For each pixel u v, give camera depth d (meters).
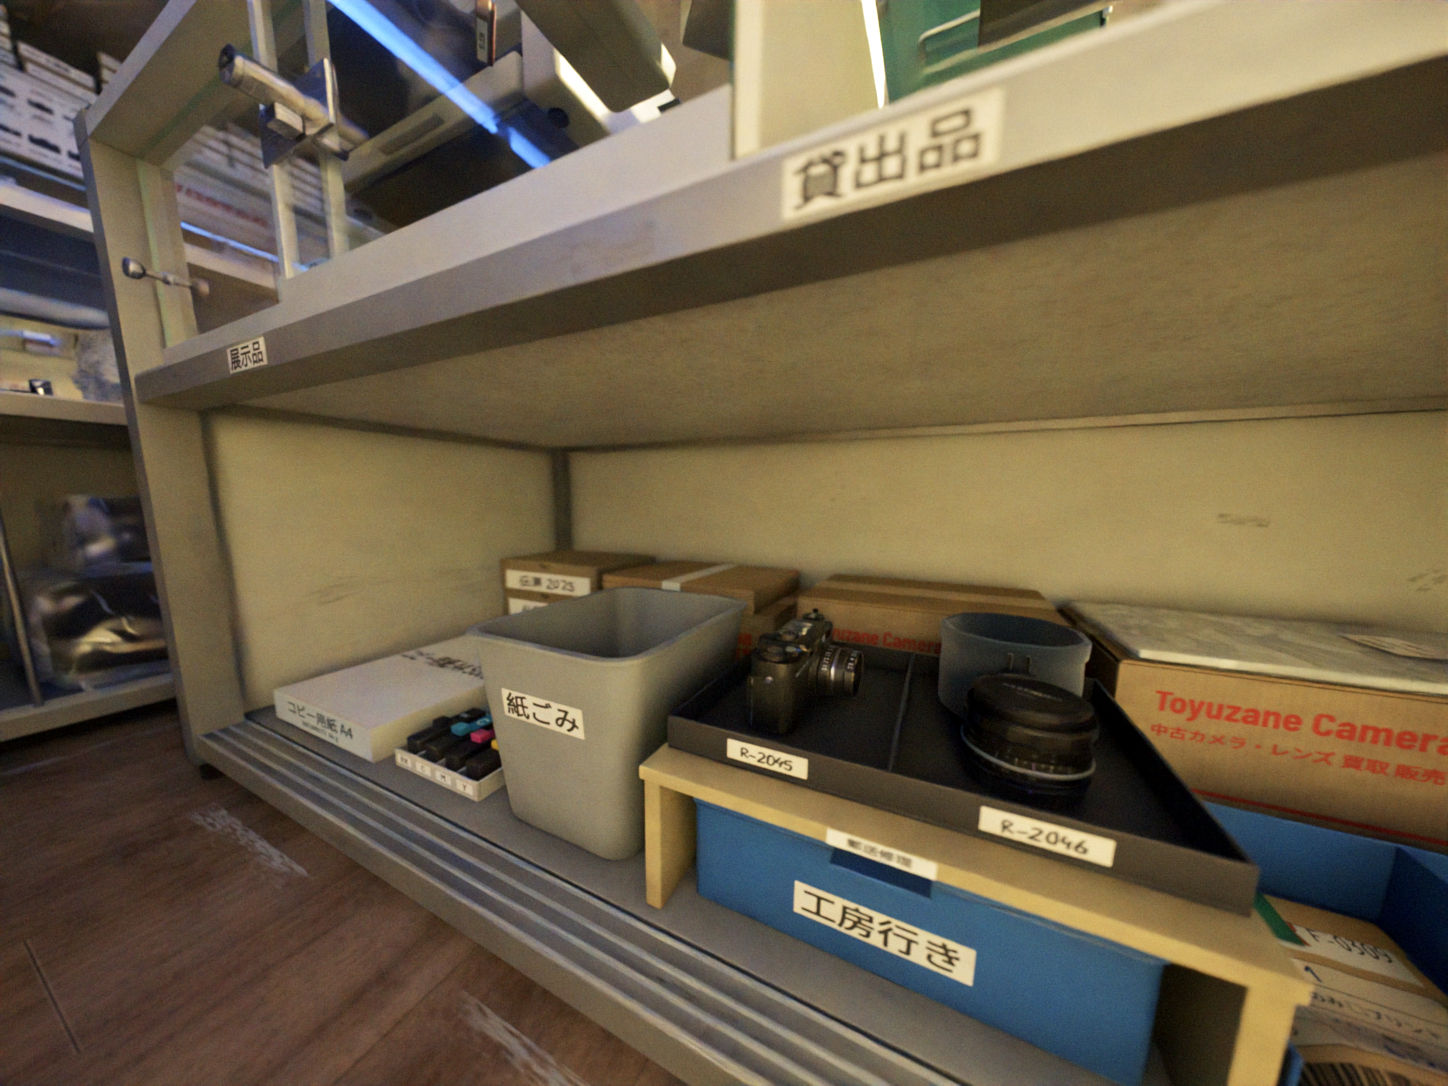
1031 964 0.216
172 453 0.472
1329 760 0.351
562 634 0.438
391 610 0.694
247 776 0.446
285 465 0.570
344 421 0.613
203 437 0.505
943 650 0.350
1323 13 0.097
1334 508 0.492
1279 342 0.296
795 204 0.149
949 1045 0.221
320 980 0.308
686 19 0.337
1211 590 0.544
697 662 0.371
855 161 0.140
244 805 0.481
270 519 0.561
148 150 0.426
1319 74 0.099
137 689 0.624
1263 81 0.102
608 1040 0.275
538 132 0.445
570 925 0.285
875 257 0.171
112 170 0.426
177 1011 0.289
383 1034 0.277
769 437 0.752
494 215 0.216
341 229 0.307
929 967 0.238
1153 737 0.397
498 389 0.441
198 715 0.503
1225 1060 0.174
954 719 0.334
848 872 0.234
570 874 0.320
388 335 0.257
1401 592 0.478
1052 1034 0.216
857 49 0.264
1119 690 0.403
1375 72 0.096
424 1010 0.290
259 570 0.556
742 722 0.327
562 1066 0.262
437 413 0.571
